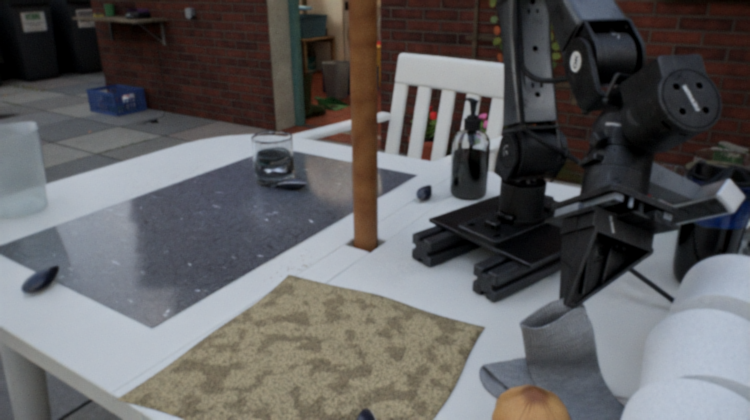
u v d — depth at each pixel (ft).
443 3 10.814
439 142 6.118
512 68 2.442
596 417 1.688
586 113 1.957
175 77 15.721
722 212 1.801
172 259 2.720
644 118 1.631
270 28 13.373
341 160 4.165
